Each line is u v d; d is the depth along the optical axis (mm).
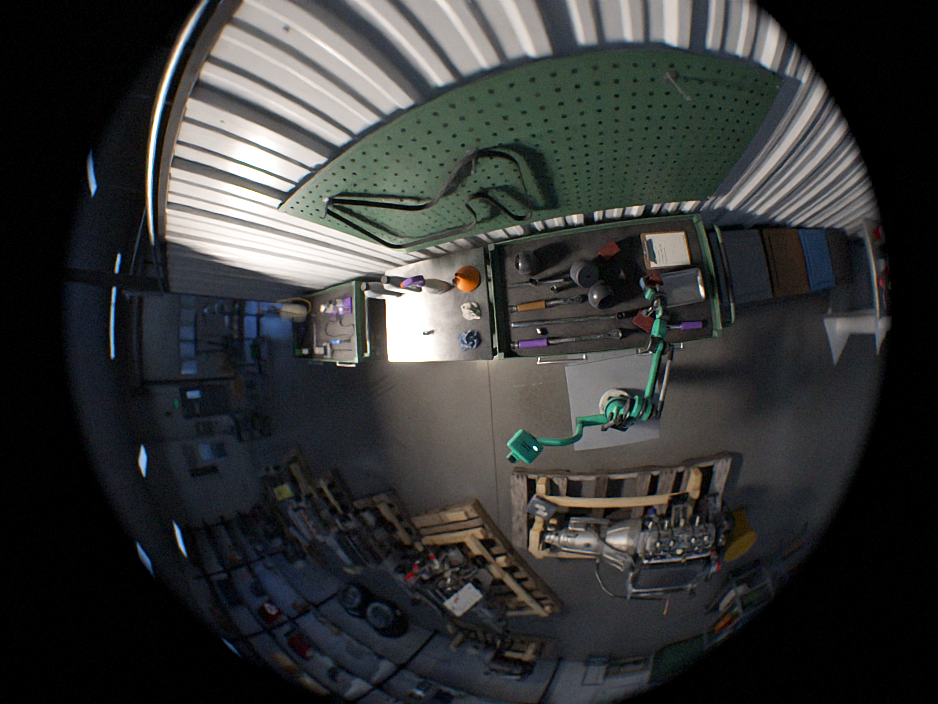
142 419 2086
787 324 952
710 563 468
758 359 1096
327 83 279
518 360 1947
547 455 1788
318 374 3077
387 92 331
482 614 1247
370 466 2599
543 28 212
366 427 2625
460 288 1149
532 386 1886
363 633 1741
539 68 283
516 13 189
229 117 230
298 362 3354
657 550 726
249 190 479
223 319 5635
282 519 4130
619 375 943
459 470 2100
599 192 700
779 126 178
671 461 1354
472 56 288
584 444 977
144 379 2522
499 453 1955
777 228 684
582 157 531
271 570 2619
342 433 2829
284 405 3632
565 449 1734
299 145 400
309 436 3228
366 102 358
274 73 208
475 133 454
